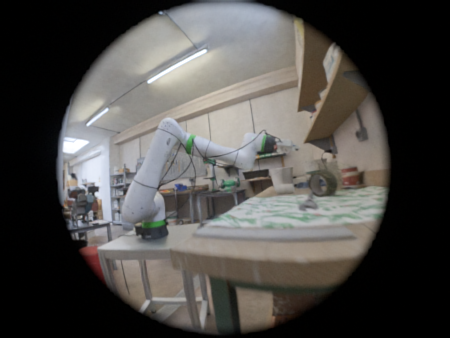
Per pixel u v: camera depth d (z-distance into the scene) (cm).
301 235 22.9
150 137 412.9
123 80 225.5
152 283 133.0
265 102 284.5
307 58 82.1
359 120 75.7
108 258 61.0
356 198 44.0
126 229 343.7
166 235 80.0
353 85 51.3
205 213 324.7
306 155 249.8
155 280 138.6
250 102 295.3
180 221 283.8
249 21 154.1
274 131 274.6
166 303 91.3
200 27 157.8
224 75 253.5
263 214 43.4
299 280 16.9
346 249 16.8
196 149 82.9
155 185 65.6
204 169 327.0
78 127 345.2
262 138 83.9
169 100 309.8
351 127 91.4
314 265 16.4
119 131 425.0
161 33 156.8
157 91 273.1
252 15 145.2
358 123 76.8
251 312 90.1
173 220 289.5
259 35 176.1
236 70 243.4
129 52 173.7
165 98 300.3
